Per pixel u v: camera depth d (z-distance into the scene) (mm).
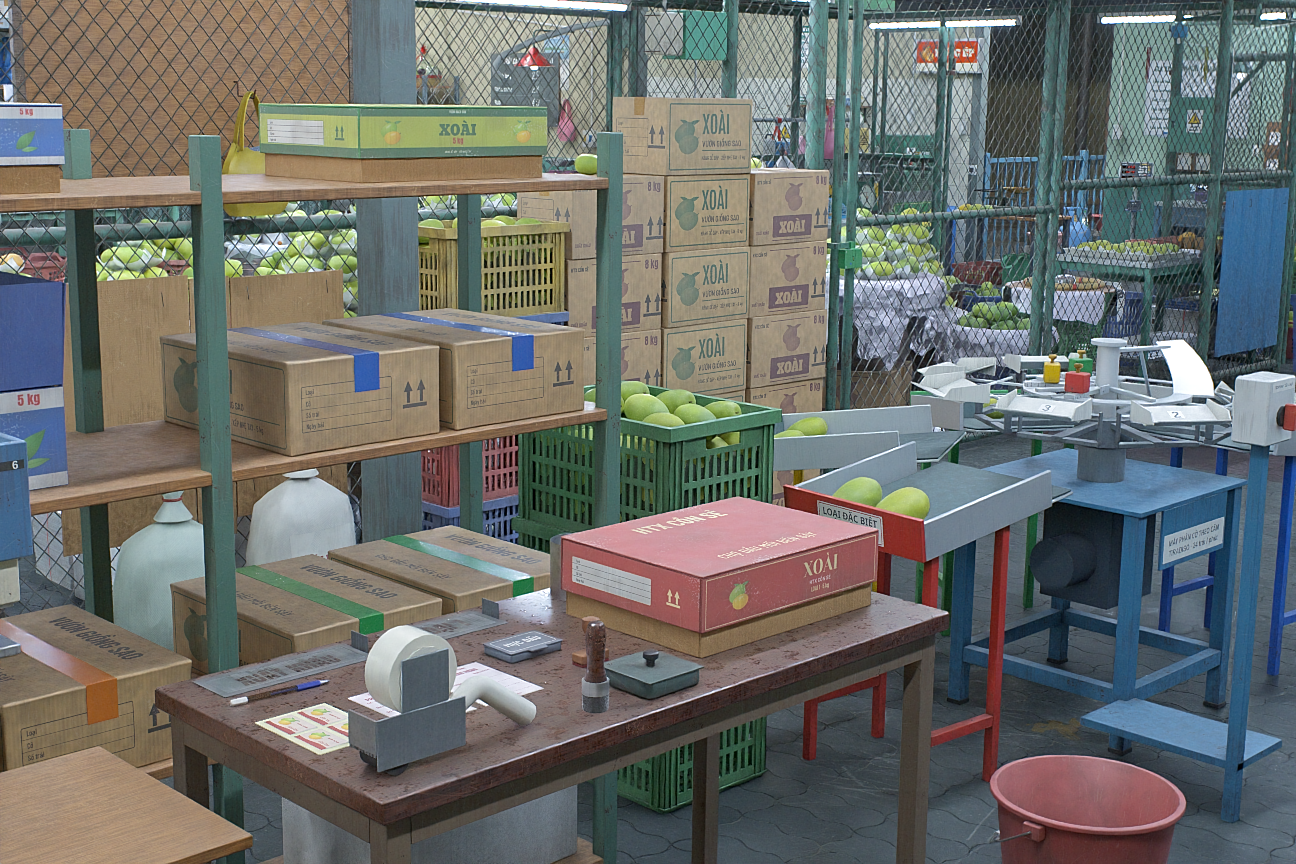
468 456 3435
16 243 4538
